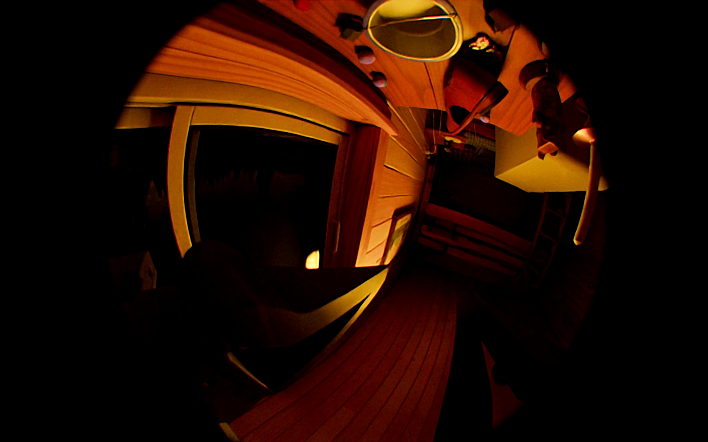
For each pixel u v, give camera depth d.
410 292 1.655
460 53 0.071
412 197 1.072
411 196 1.033
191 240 0.141
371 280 0.050
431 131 0.926
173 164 0.079
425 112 0.895
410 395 0.372
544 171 0.173
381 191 0.561
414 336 0.993
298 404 0.264
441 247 1.344
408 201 0.991
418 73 0.186
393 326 1.134
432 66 0.142
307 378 0.505
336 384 0.500
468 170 1.810
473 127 0.909
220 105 0.115
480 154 1.185
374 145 0.417
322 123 0.317
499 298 1.261
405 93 0.299
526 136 0.197
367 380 0.556
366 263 0.663
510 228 1.389
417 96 0.295
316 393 0.391
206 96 0.075
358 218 0.485
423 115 0.853
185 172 0.107
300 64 0.111
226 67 0.057
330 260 0.551
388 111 0.402
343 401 0.355
